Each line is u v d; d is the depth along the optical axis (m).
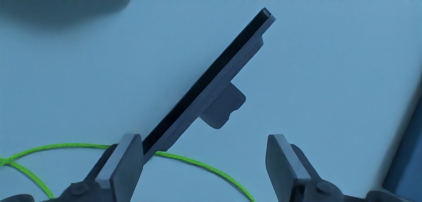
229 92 0.233
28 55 0.238
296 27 0.230
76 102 0.239
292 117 0.234
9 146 0.243
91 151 0.241
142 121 0.238
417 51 0.228
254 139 0.236
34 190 0.244
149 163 0.240
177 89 0.236
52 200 0.078
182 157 0.235
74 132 0.240
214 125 0.234
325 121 0.234
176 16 0.233
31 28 0.237
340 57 0.230
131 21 0.234
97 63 0.237
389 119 0.232
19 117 0.241
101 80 0.237
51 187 0.244
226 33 0.232
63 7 0.235
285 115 0.234
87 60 0.237
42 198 0.244
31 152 0.238
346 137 0.234
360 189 0.236
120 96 0.238
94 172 0.092
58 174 0.243
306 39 0.230
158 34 0.234
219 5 0.231
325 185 0.079
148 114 0.238
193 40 0.233
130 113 0.238
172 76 0.235
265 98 0.234
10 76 0.239
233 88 0.232
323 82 0.232
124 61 0.236
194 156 0.238
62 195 0.074
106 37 0.235
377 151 0.234
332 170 0.236
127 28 0.234
